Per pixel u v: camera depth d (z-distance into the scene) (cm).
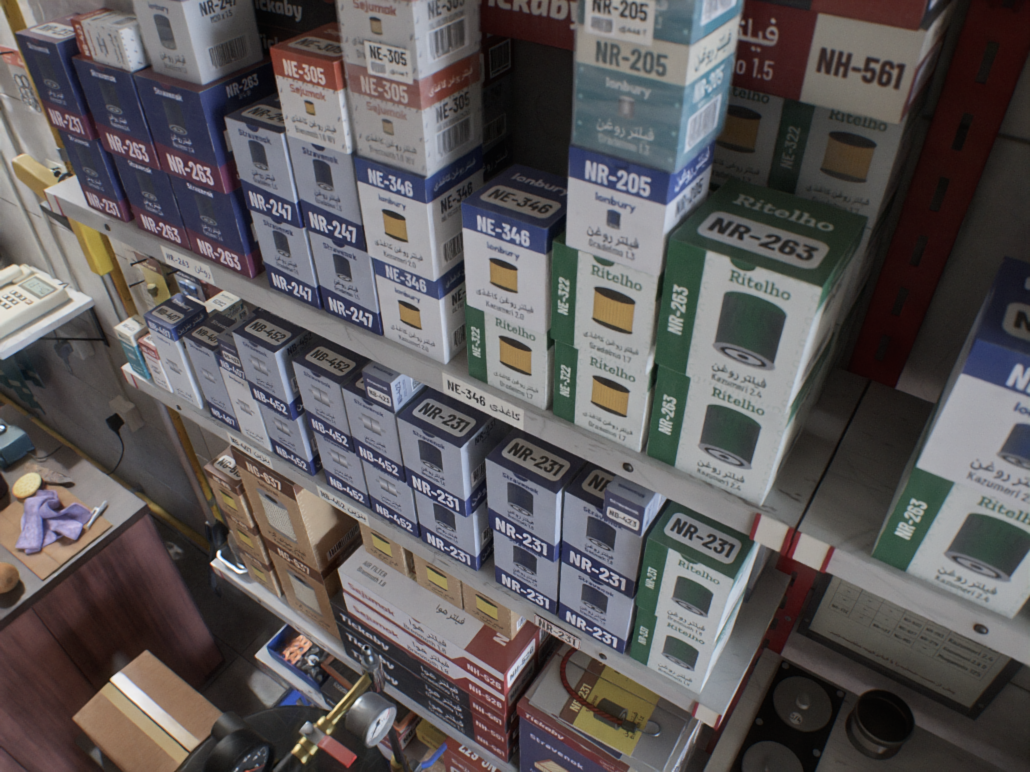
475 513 86.4
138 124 78.6
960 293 64.0
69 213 100.8
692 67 43.3
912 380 71.2
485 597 107.2
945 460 47.4
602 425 65.1
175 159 78.5
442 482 83.8
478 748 129.1
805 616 96.3
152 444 210.3
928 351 68.7
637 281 53.5
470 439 79.1
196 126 73.1
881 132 52.0
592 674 110.8
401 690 135.9
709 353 53.3
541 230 55.9
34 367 236.3
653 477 64.4
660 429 61.7
